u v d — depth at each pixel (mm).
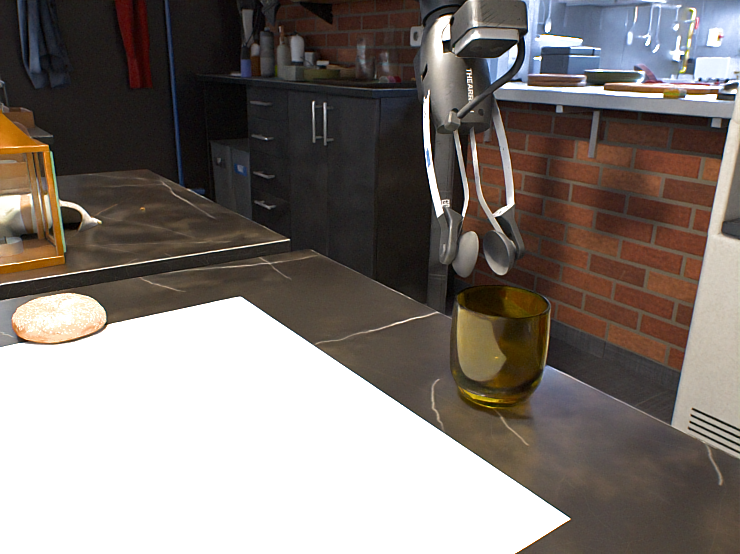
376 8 3038
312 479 431
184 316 696
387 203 2528
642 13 5052
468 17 500
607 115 2119
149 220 1095
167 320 685
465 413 515
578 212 2280
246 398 532
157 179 1455
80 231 1021
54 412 506
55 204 835
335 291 779
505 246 560
